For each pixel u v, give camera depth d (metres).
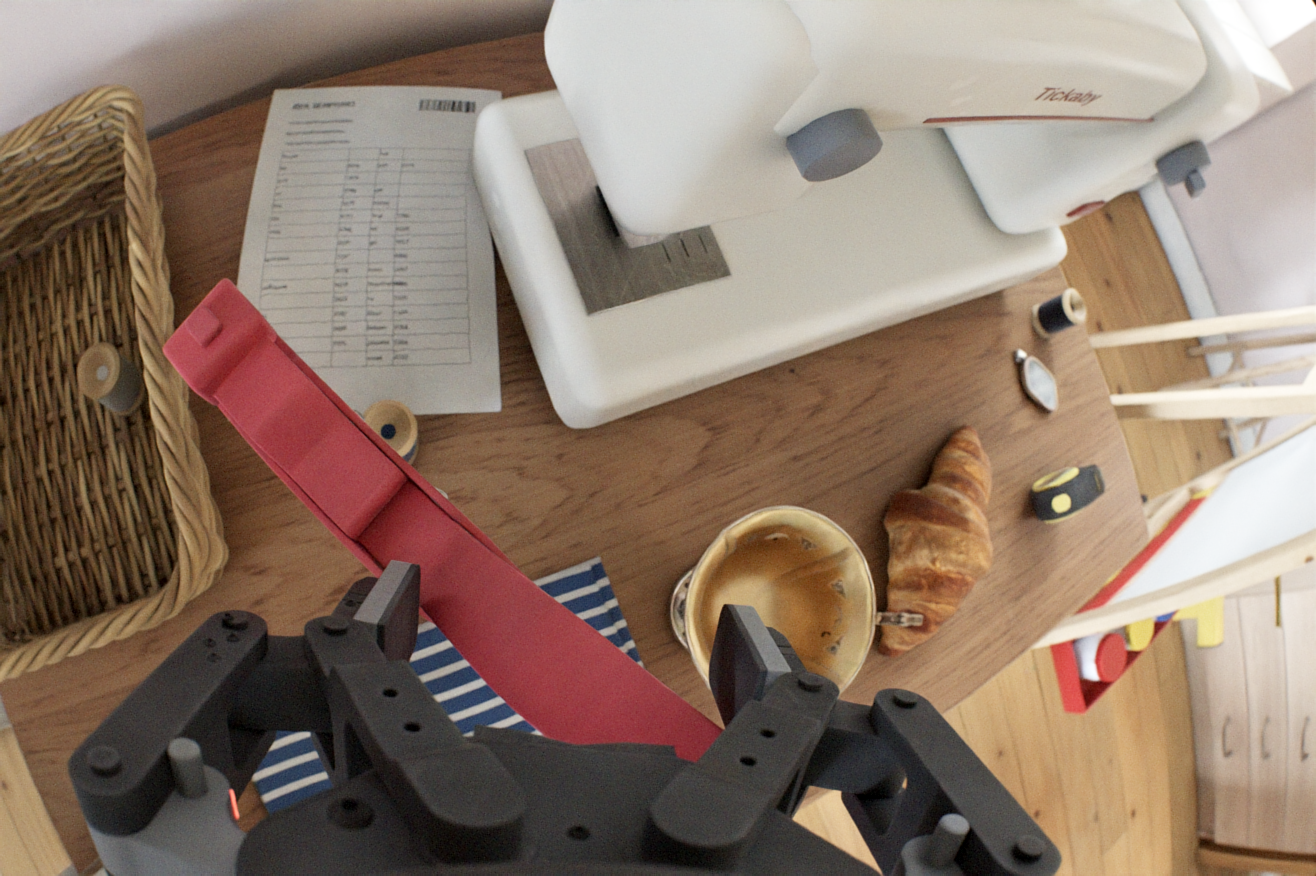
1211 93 0.224
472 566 0.165
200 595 0.306
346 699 0.092
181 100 0.342
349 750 0.096
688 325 0.329
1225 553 0.591
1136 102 0.227
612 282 0.321
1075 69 0.181
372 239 0.367
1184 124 0.250
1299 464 0.636
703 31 0.146
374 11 0.361
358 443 0.174
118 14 0.242
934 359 0.464
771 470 0.411
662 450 0.394
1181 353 1.757
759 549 0.343
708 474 0.399
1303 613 1.106
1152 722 1.458
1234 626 1.334
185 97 0.341
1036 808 1.292
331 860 0.064
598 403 0.318
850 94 0.165
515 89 0.411
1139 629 0.802
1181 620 1.545
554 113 0.331
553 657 0.147
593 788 0.090
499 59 0.412
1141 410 0.614
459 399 0.366
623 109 0.196
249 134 0.355
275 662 0.109
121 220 0.314
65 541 0.280
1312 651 1.077
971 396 0.469
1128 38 0.177
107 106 0.249
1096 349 1.593
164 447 0.229
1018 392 0.486
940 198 0.398
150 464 0.305
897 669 0.413
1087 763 1.359
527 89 0.413
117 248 0.312
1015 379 0.487
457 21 0.407
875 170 0.385
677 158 0.188
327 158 0.367
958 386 0.467
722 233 0.344
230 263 0.340
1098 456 0.505
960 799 0.092
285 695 0.109
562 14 0.209
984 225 0.406
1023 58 0.167
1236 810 1.315
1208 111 0.233
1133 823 1.390
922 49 0.150
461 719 0.334
